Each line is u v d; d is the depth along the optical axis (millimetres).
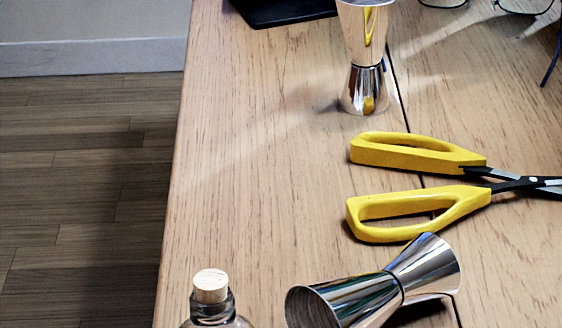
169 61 2525
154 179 2122
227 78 836
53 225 1992
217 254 635
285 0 958
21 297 1808
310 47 881
